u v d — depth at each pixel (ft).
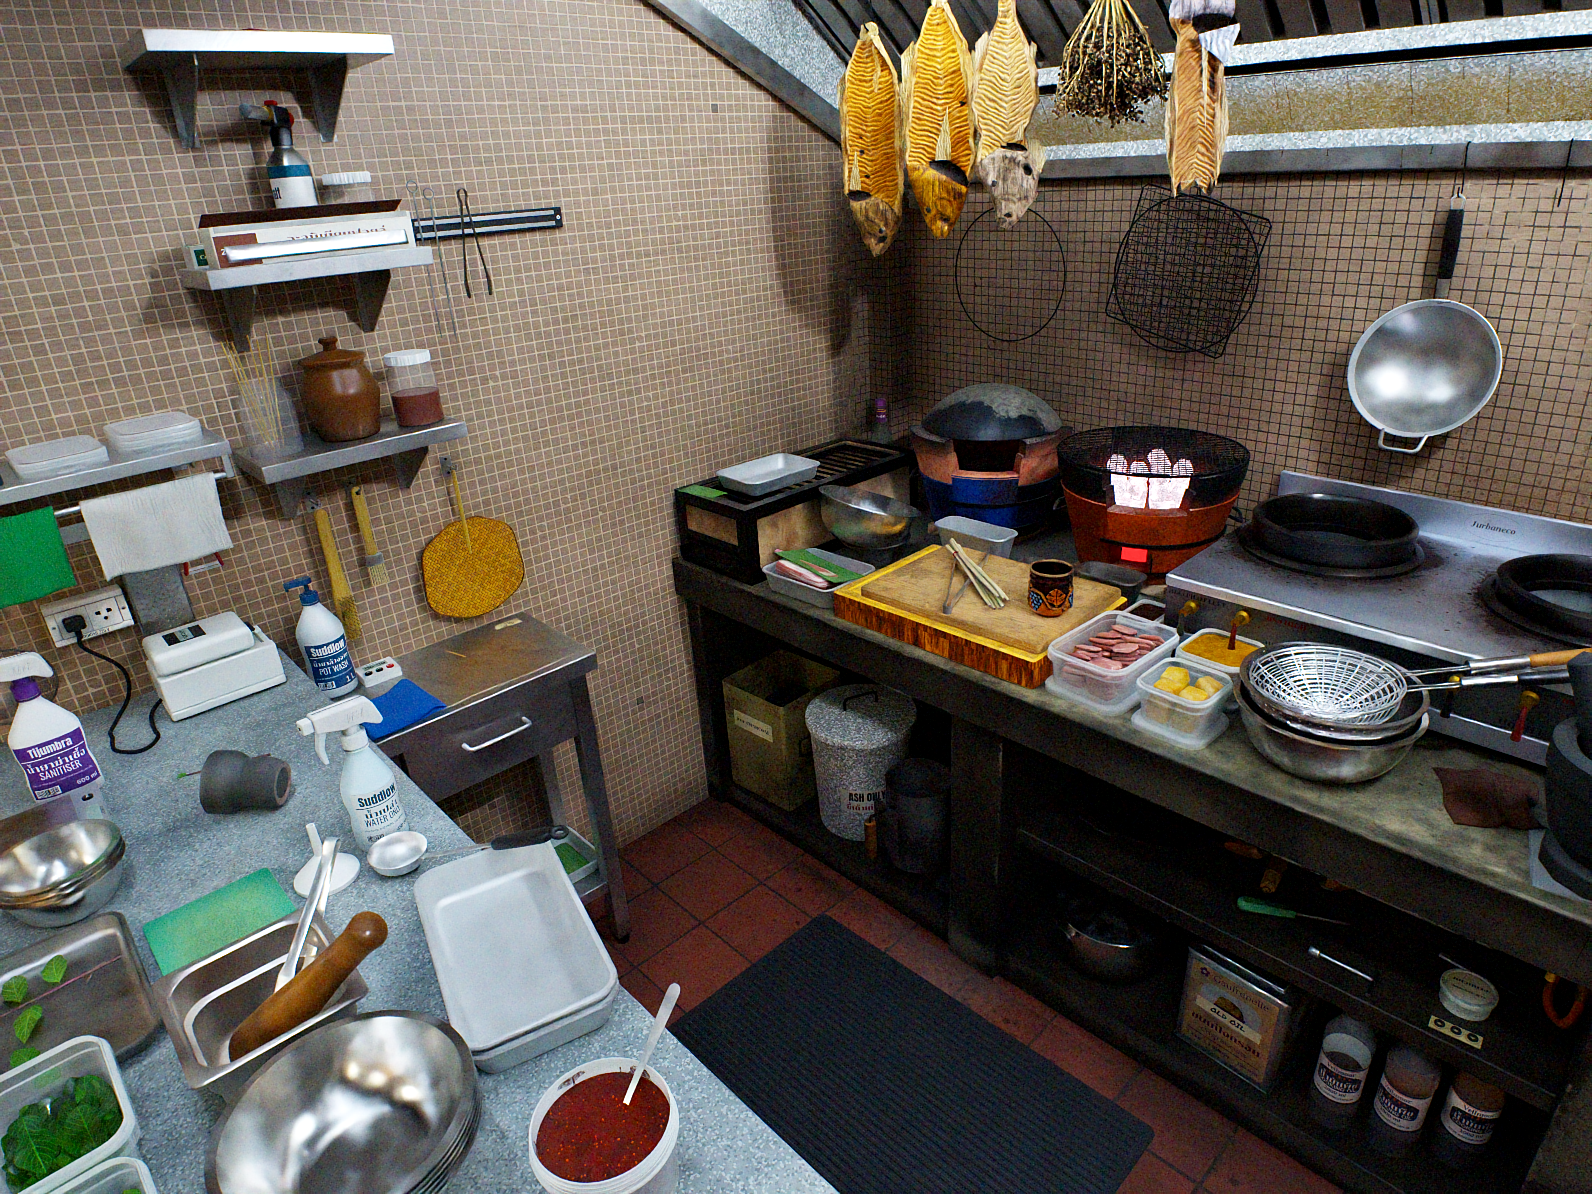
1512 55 4.997
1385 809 4.538
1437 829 4.377
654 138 6.951
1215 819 4.958
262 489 5.705
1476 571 5.662
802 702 8.222
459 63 5.850
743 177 7.602
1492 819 4.384
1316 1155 5.356
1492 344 5.621
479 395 6.531
